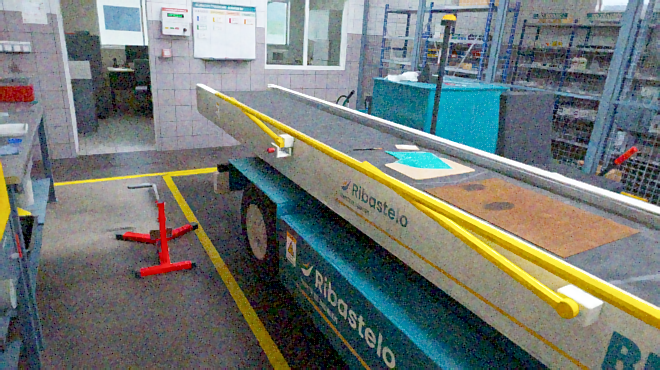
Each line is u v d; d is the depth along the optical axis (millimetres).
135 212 3586
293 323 2330
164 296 2495
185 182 4350
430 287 1705
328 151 1742
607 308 954
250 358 2062
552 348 1085
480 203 1596
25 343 1843
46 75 4550
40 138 3500
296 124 2806
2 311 1376
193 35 5138
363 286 1610
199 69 5314
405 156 2187
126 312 2337
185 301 2461
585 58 6876
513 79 7551
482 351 1306
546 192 1773
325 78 6240
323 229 2063
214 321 2307
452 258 1360
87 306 2366
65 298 2423
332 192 1997
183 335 2189
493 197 1667
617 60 3355
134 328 2217
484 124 3052
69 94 4878
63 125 4774
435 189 1718
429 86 2780
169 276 2698
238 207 3814
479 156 2187
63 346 2066
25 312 1803
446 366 1236
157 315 2328
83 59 6577
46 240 3045
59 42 4515
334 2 8569
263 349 2124
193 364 2004
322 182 2072
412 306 1506
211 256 2963
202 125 5556
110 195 3907
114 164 4771
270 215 2402
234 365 2013
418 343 1323
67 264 2762
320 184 2093
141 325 2243
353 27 6203
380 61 6076
